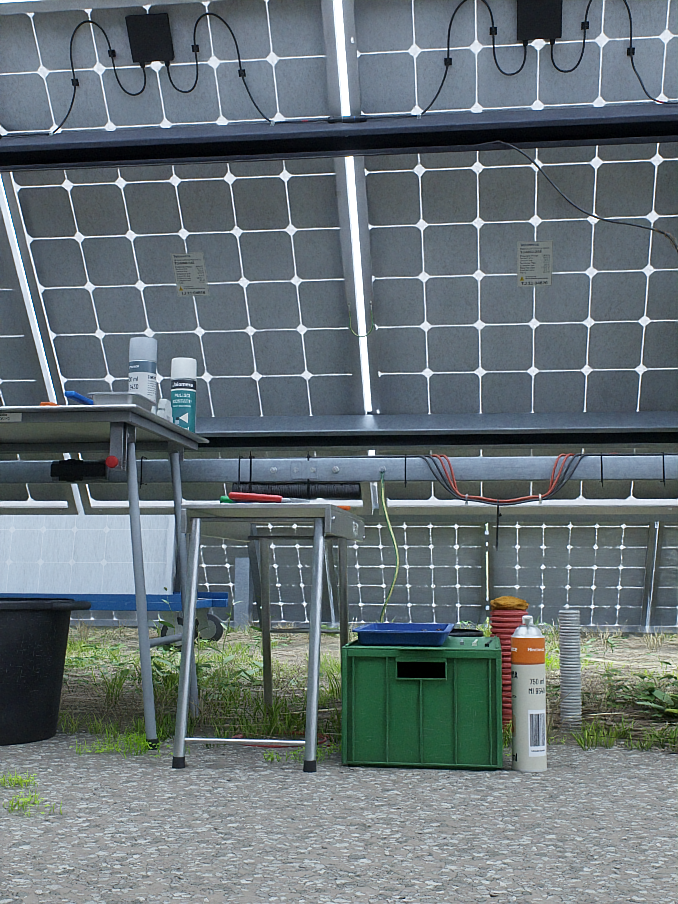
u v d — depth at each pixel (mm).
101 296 3355
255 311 3326
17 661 2316
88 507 3752
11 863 1371
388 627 2437
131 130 3012
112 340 3434
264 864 1373
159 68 2964
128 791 1827
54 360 3450
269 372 3436
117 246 3259
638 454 2714
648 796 1810
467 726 2051
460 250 3152
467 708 2055
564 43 2820
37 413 2283
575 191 3024
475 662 2063
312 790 1844
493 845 1476
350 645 2135
